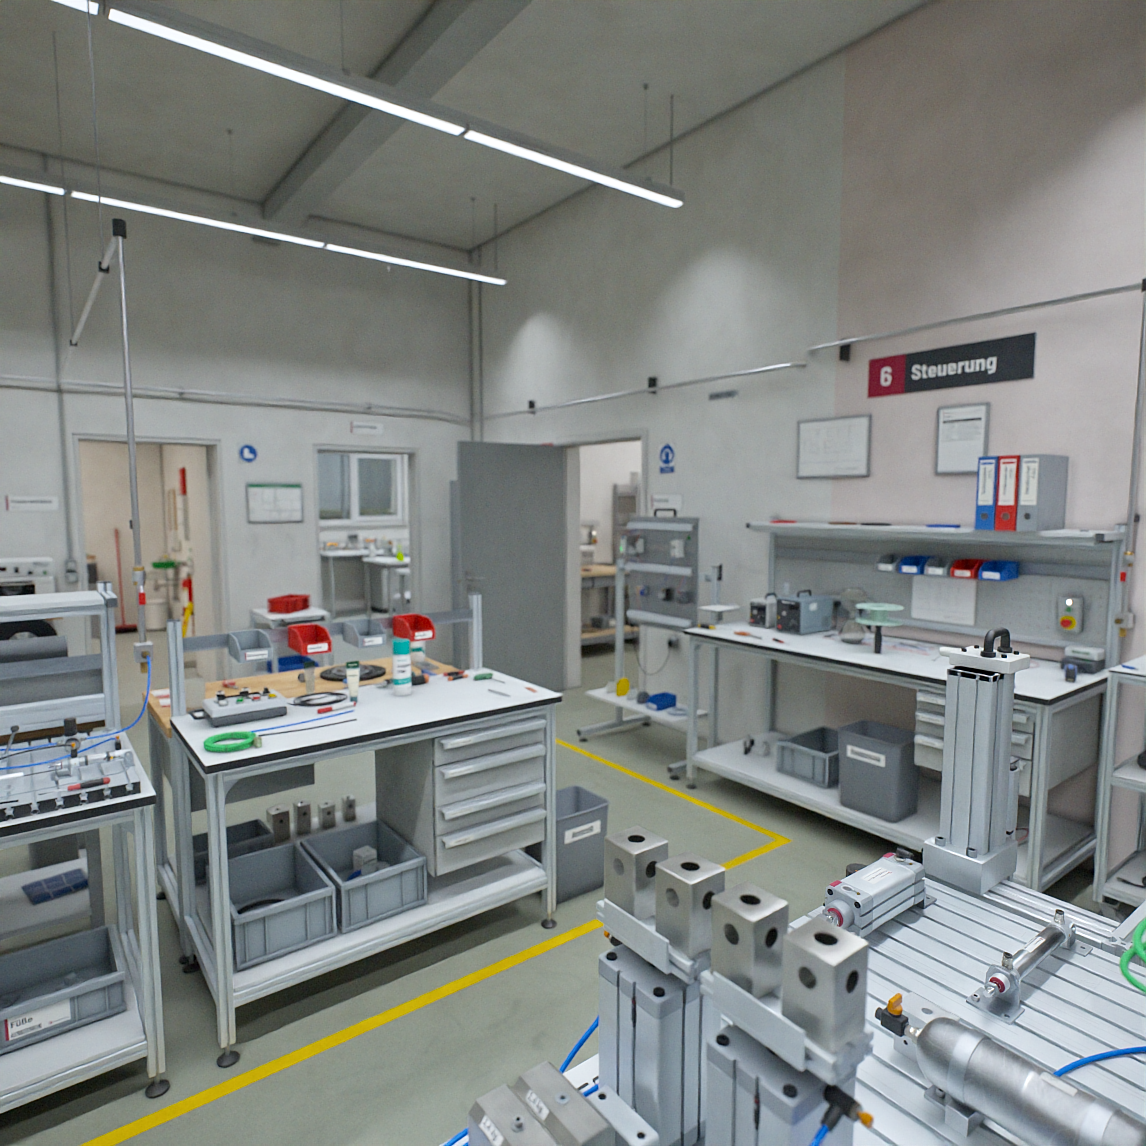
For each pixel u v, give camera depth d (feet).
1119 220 9.865
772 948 2.183
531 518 19.491
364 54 13.022
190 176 17.896
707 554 16.065
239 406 19.559
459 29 10.788
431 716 8.010
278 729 7.562
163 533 30.928
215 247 18.933
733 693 15.706
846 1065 1.962
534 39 12.606
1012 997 3.246
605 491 27.318
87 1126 6.266
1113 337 9.993
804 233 13.691
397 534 37.213
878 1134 2.628
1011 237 10.920
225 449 19.432
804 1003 2.004
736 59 13.187
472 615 10.189
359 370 21.425
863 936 3.666
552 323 20.057
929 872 4.499
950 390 11.750
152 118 15.184
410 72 11.868
